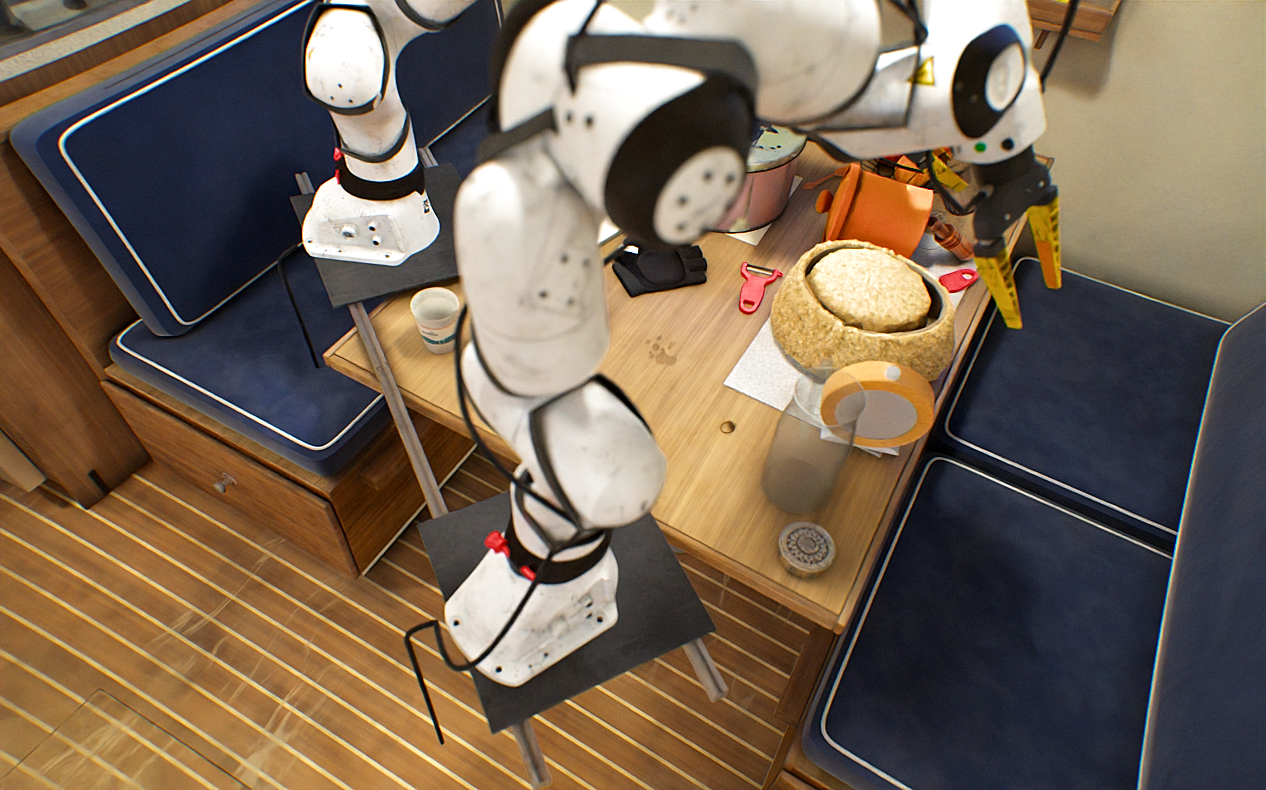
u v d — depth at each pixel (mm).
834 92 631
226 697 1719
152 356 1639
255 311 1722
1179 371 1740
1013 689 1320
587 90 542
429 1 1132
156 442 1824
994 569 1443
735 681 1779
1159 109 1662
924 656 1338
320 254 1433
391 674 1756
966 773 1234
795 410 1312
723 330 1416
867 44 626
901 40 1799
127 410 1763
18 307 1626
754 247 1551
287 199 1764
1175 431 1644
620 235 1554
